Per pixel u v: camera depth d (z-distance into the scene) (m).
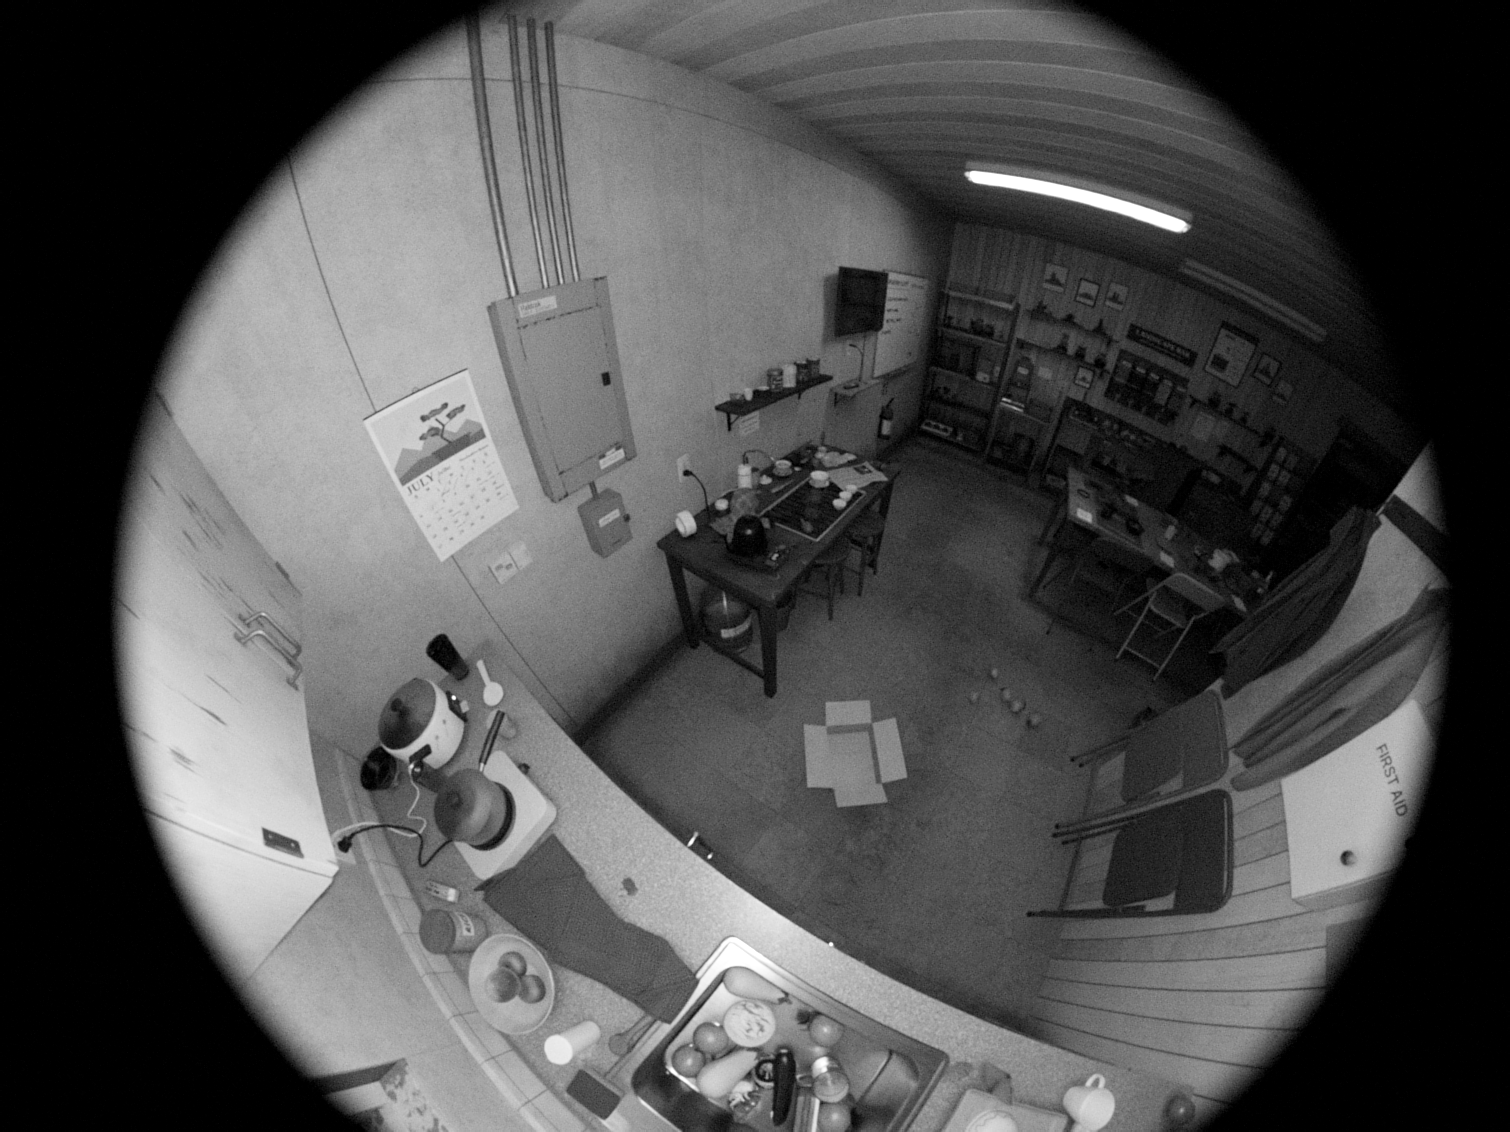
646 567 1.710
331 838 0.423
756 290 1.406
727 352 1.483
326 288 0.330
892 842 1.493
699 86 0.613
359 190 0.261
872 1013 0.495
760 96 0.751
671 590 1.939
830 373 2.251
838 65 0.539
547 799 0.745
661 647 2.059
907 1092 0.377
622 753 1.758
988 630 2.315
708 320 1.305
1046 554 2.879
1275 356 1.510
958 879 1.353
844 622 2.353
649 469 1.466
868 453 3.422
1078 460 3.314
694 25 0.347
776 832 1.536
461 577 0.962
